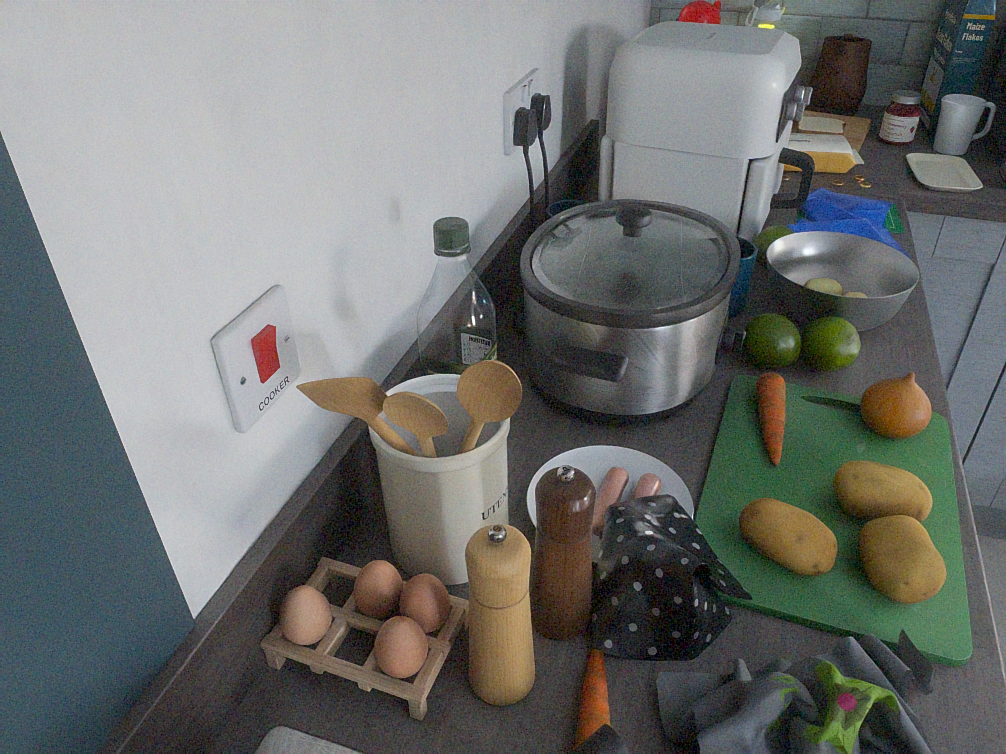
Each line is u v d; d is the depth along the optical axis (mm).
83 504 443
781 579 707
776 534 691
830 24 1880
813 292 991
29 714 430
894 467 762
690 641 643
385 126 730
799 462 837
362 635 678
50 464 415
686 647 647
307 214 629
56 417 414
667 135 1201
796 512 709
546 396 924
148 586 510
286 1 552
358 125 682
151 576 511
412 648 592
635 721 608
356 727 607
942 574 656
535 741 596
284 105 572
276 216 588
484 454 641
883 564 671
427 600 623
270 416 629
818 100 1855
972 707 610
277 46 552
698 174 1215
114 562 475
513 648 582
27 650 421
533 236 956
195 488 551
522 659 595
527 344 930
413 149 797
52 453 415
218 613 578
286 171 590
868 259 1115
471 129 943
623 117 1218
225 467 582
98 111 413
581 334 835
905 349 1034
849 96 1815
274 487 653
